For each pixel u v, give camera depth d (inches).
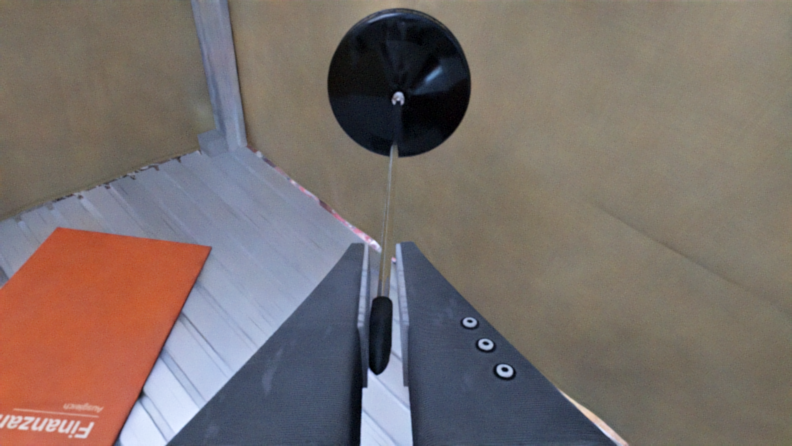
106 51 23.12
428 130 9.69
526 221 17.93
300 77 23.73
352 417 2.33
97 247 23.13
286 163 29.67
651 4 11.50
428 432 2.12
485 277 21.40
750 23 10.32
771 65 10.42
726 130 11.65
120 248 23.32
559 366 20.75
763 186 11.73
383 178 23.29
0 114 21.09
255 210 27.38
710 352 15.15
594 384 19.72
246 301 22.39
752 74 10.73
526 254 18.78
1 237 22.91
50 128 22.98
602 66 13.07
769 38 10.22
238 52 27.01
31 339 19.01
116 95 24.78
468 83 9.02
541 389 2.35
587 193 15.38
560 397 2.30
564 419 2.15
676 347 16.00
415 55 8.62
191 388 19.21
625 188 14.34
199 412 2.25
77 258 22.43
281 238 25.98
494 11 14.55
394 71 8.76
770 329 13.37
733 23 10.53
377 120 9.51
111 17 22.37
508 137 16.46
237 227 26.07
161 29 24.37
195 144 30.47
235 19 25.46
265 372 2.51
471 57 16.03
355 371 2.64
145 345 19.61
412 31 8.38
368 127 9.68
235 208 27.35
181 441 2.07
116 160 26.87
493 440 2.04
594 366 19.16
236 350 20.35
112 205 25.78
